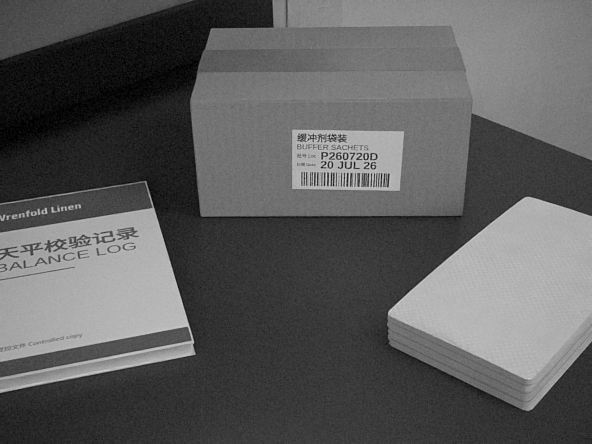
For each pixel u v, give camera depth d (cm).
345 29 77.6
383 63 71.5
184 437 53.2
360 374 57.2
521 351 54.8
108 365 58.0
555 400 54.9
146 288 63.4
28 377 56.9
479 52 143.7
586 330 58.1
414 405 54.8
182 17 94.5
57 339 59.1
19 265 66.1
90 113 88.5
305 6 107.5
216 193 71.3
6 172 79.4
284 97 67.0
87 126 86.3
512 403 54.6
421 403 55.0
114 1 90.5
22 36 85.5
